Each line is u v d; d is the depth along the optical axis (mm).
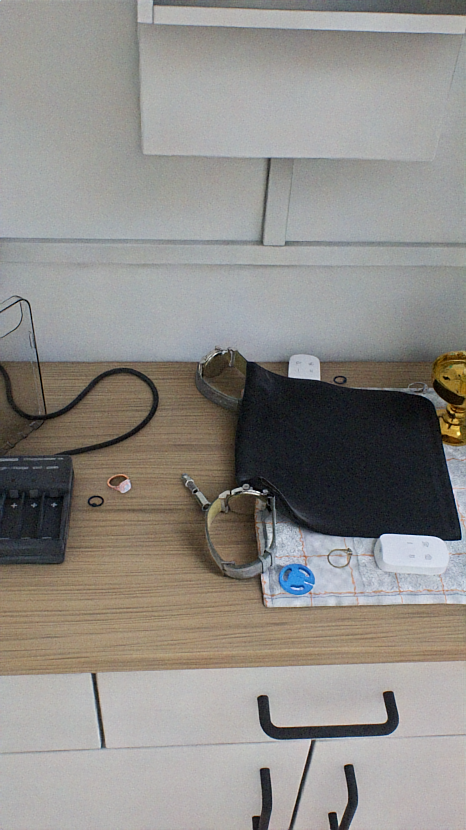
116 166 720
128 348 864
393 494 720
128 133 700
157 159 718
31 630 609
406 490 725
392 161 734
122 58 657
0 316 824
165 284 810
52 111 683
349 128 653
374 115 647
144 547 672
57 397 806
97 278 800
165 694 665
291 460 745
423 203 766
